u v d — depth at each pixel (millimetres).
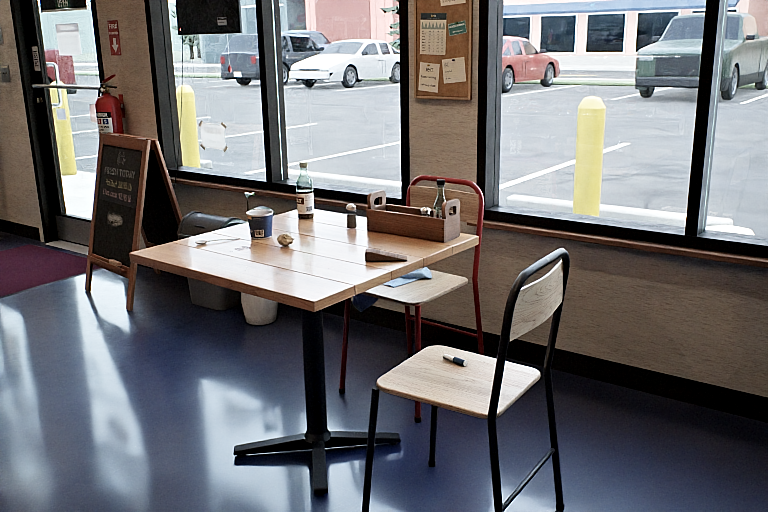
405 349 3471
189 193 4400
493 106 3177
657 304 2899
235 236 2547
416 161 3407
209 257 2302
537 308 1893
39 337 3693
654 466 2491
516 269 3229
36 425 2835
